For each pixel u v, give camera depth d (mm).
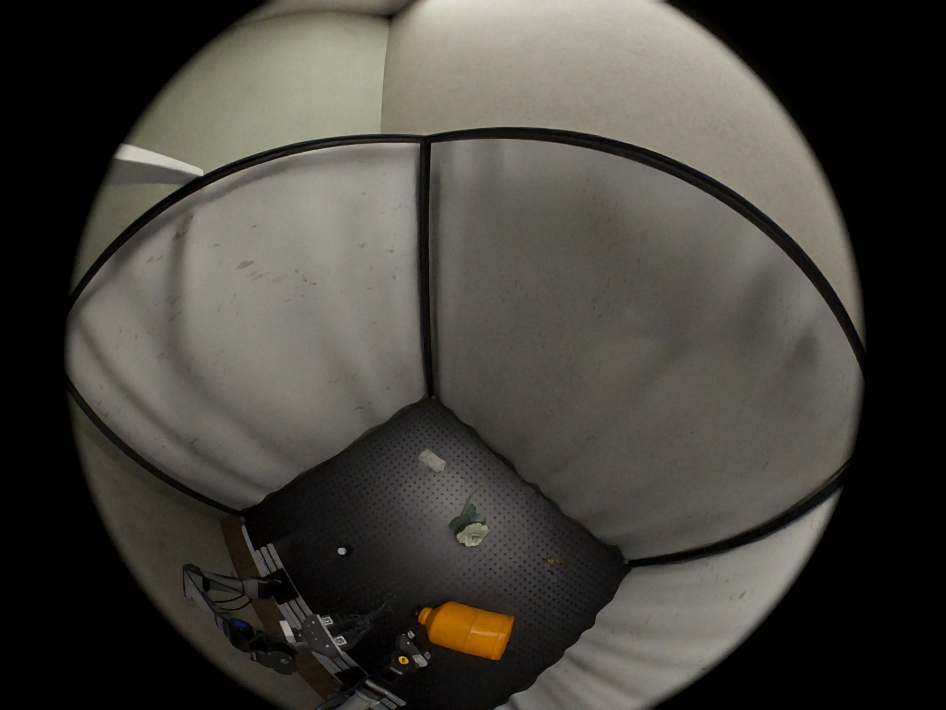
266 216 279
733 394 187
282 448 582
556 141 227
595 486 528
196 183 115
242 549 727
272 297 381
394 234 524
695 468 267
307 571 430
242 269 296
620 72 110
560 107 231
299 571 418
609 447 436
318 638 120
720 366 198
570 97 204
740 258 128
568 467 597
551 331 439
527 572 533
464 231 493
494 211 400
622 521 484
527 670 210
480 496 751
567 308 390
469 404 869
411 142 361
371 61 328
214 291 259
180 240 149
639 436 360
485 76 261
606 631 251
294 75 212
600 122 206
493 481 797
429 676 195
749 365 156
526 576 522
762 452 133
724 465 210
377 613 240
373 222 461
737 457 184
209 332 277
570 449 551
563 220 312
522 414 645
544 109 252
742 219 102
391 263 566
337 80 330
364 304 588
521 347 527
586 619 349
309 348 524
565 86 193
